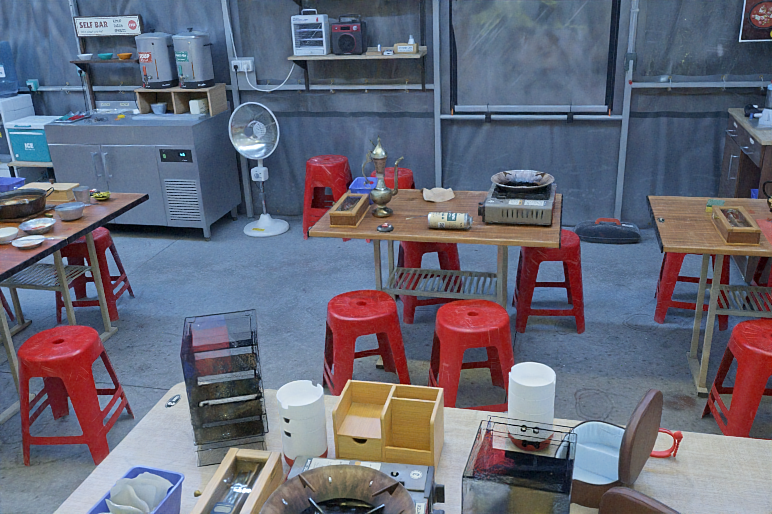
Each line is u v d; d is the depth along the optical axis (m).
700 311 3.213
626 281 4.183
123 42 5.372
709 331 2.979
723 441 1.593
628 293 4.032
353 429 1.553
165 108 5.171
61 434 3.010
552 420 1.576
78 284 4.251
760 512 1.387
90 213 3.404
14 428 3.065
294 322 3.879
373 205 3.327
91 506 1.486
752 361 2.530
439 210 3.217
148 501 1.372
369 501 1.307
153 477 1.424
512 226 2.980
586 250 4.654
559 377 3.252
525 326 3.639
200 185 4.891
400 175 4.834
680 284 4.112
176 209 5.005
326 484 1.332
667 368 3.282
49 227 3.150
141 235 5.309
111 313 3.977
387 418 1.533
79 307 4.179
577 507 1.421
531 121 4.882
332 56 4.696
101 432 2.804
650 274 4.260
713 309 2.940
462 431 1.669
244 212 5.645
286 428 1.518
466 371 3.335
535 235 2.870
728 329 3.597
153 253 4.950
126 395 3.270
